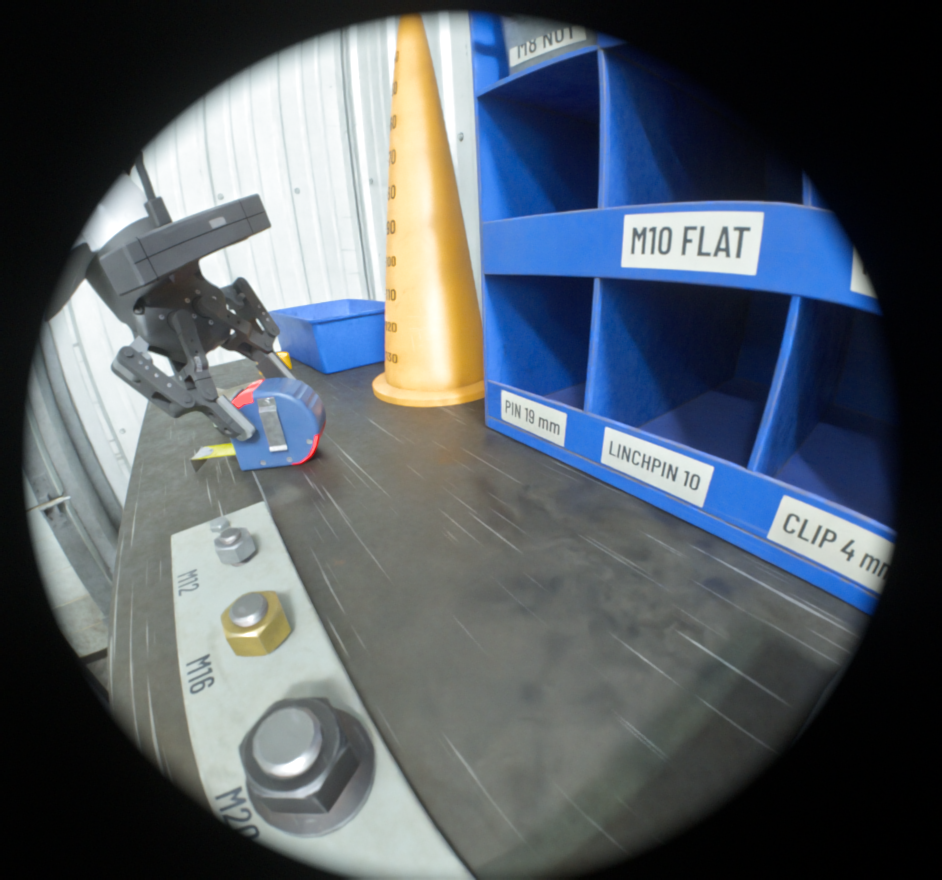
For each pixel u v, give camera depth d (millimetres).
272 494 289
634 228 199
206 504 281
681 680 145
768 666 144
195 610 176
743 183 307
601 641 166
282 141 1006
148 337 242
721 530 214
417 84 339
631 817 104
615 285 244
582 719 136
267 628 145
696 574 195
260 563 206
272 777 91
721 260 170
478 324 456
